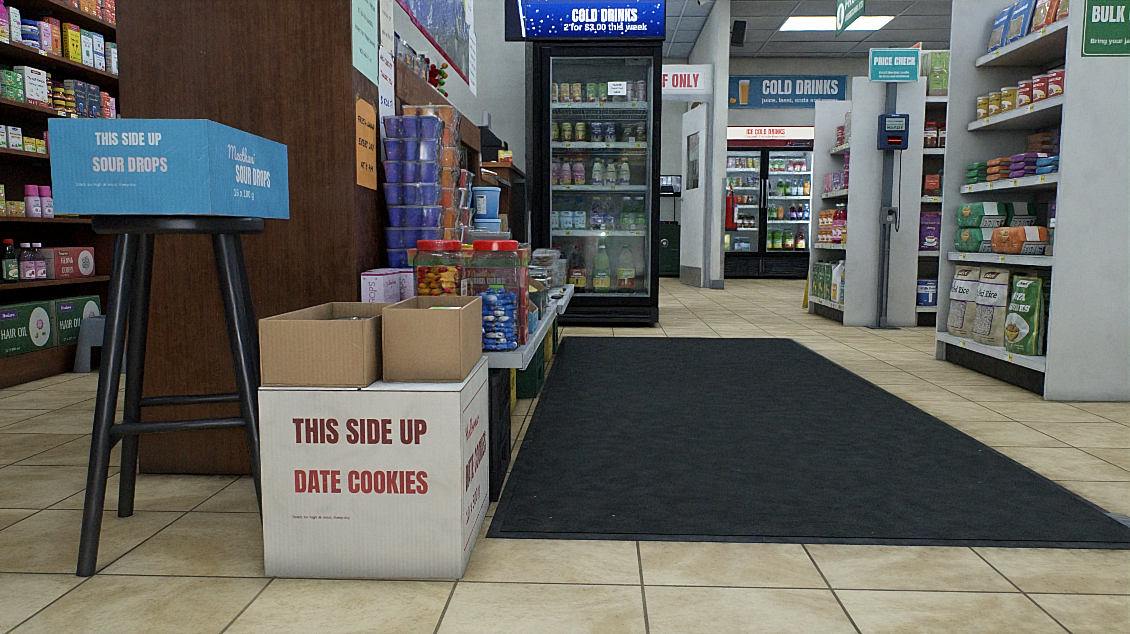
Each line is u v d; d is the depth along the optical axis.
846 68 11.077
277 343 1.298
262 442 1.307
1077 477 1.899
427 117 1.973
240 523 1.574
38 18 3.395
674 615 1.200
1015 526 1.560
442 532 1.317
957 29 3.561
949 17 9.087
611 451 2.090
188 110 1.800
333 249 1.820
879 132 4.830
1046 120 3.303
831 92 11.109
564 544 1.474
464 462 1.341
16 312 3.009
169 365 1.862
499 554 1.426
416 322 1.338
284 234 1.821
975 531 1.532
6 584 1.296
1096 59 2.670
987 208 3.382
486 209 3.169
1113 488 1.816
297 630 1.150
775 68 11.112
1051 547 1.466
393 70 2.125
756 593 1.275
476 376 1.480
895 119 4.798
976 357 3.385
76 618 1.183
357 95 1.823
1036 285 2.941
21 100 3.056
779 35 9.936
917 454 2.073
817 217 5.878
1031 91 3.143
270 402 1.300
